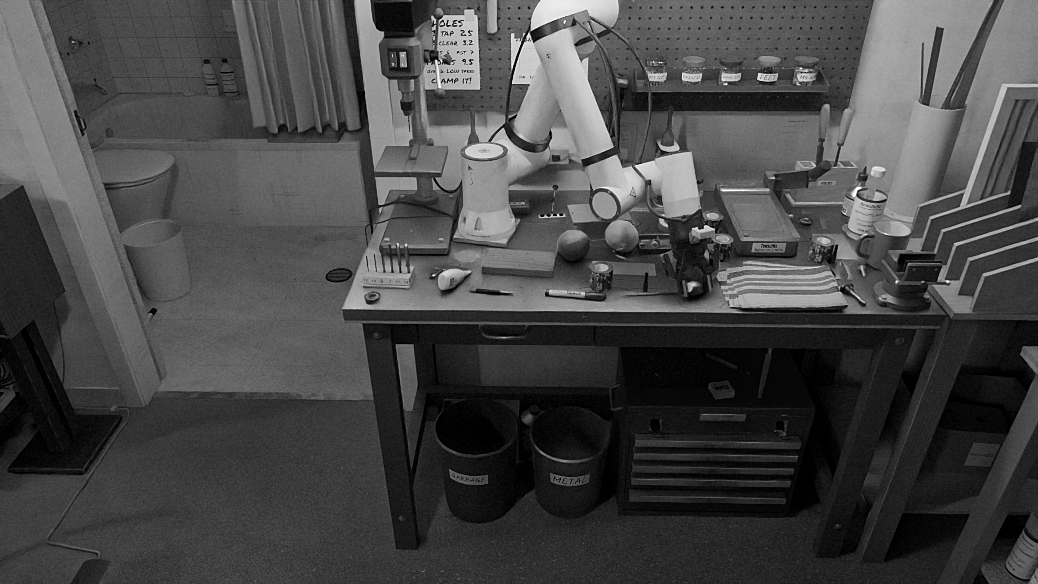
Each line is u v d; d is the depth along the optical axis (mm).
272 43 3320
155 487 2379
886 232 1810
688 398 2053
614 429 2392
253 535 2218
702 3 1875
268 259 3570
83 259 2361
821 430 2409
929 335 2430
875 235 1766
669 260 1650
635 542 2183
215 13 4004
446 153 1867
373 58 1988
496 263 1797
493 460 2095
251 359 2925
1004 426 2183
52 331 2535
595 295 1687
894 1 1880
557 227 1987
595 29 1635
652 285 1743
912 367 2502
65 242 2329
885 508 1991
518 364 2548
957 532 2200
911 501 2074
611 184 1618
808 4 1868
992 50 1938
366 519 2263
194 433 2582
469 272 1784
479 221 1891
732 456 2084
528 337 1788
